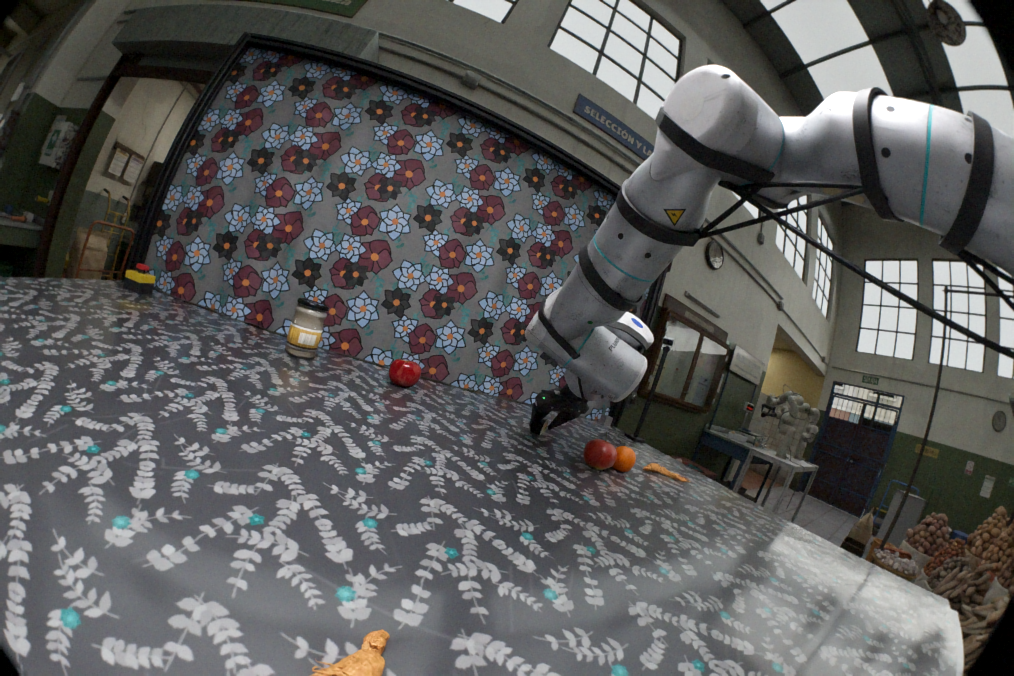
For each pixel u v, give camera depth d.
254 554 0.152
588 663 0.145
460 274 0.964
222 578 0.119
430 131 0.857
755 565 0.296
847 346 3.940
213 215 0.678
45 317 0.182
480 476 0.424
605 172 2.096
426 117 0.843
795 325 3.418
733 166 0.202
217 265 0.713
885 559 0.684
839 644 0.103
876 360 3.283
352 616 0.142
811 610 0.176
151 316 0.446
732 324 2.788
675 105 0.214
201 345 0.456
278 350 0.646
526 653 0.149
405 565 0.209
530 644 0.158
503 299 1.019
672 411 2.605
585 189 1.073
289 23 1.052
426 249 0.910
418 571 0.207
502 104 1.797
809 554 0.322
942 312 2.017
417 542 0.243
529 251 1.028
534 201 1.005
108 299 0.386
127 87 0.930
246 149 0.680
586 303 0.403
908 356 2.671
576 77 1.934
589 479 0.534
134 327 0.360
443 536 0.265
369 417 0.494
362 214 0.827
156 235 0.618
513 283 1.025
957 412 1.448
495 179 0.956
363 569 0.188
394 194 0.849
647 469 0.674
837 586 0.211
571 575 0.251
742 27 2.698
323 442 0.354
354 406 0.516
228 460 0.231
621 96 2.075
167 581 0.090
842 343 4.058
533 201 1.002
